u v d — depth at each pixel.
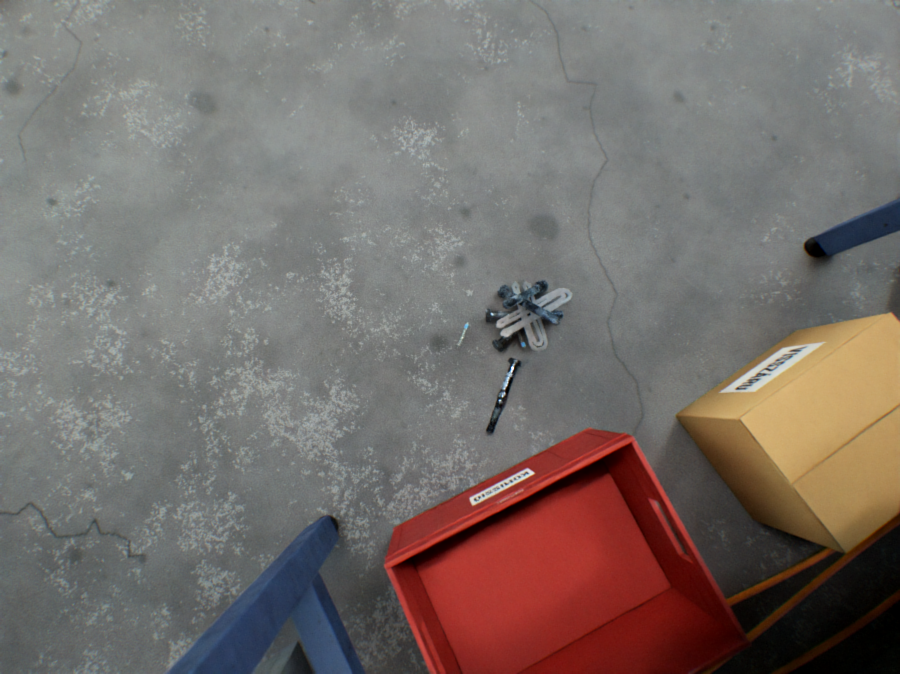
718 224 0.831
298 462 0.747
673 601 0.666
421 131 0.869
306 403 0.766
